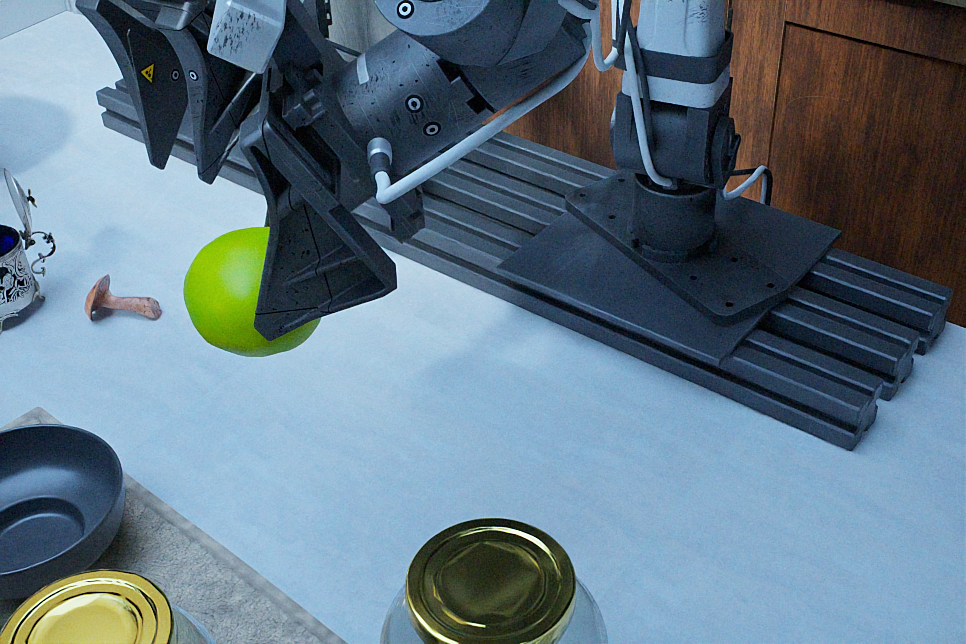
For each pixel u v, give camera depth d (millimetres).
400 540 811
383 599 774
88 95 1315
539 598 545
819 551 791
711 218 941
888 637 738
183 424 907
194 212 1129
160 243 1092
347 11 2151
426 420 901
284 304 600
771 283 921
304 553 806
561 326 980
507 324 985
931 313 912
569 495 837
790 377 862
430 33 481
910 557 785
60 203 1149
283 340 623
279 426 901
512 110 553
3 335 997
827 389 851
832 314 917
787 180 1599
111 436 899
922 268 1546
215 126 794
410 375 940
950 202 1476
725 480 843
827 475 843
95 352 976
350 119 563
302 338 632
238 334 616
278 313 603
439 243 1020
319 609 769
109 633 538
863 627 744
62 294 1038
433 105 557
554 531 813
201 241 1092
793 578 775
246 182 1150
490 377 935
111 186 1170
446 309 1003
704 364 912
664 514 821
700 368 909
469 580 554
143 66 796
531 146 1120
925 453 856
